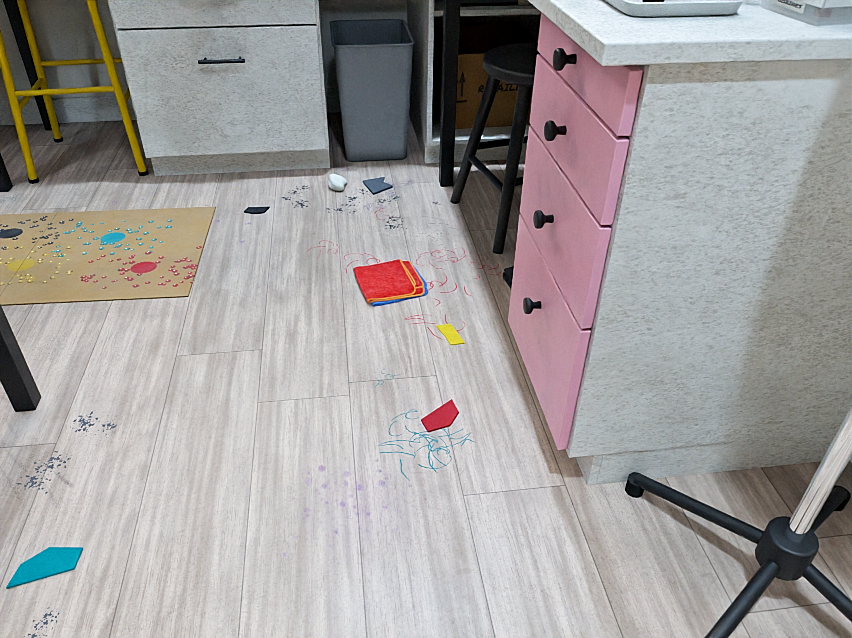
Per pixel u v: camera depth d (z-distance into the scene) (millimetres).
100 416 1317
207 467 1218
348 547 1090
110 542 1092
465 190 2110
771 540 959
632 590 1034
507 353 1481
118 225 1907
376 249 1824
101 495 1167
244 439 1273
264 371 1427
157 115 1999
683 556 1082
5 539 1095
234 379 1406
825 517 1068
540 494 1177
